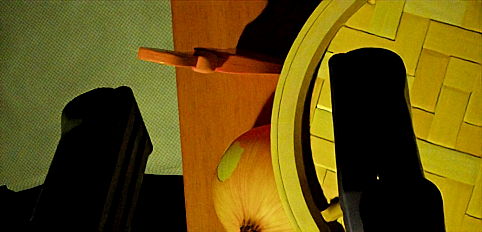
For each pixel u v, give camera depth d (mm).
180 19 596
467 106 353
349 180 132
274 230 510
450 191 356
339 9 358
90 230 138
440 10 354
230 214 524
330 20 359
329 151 369
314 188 373
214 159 597
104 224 142
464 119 353
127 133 158
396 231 121
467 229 356
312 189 373
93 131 154
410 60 357
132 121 162
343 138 140
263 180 507
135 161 161
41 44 841
